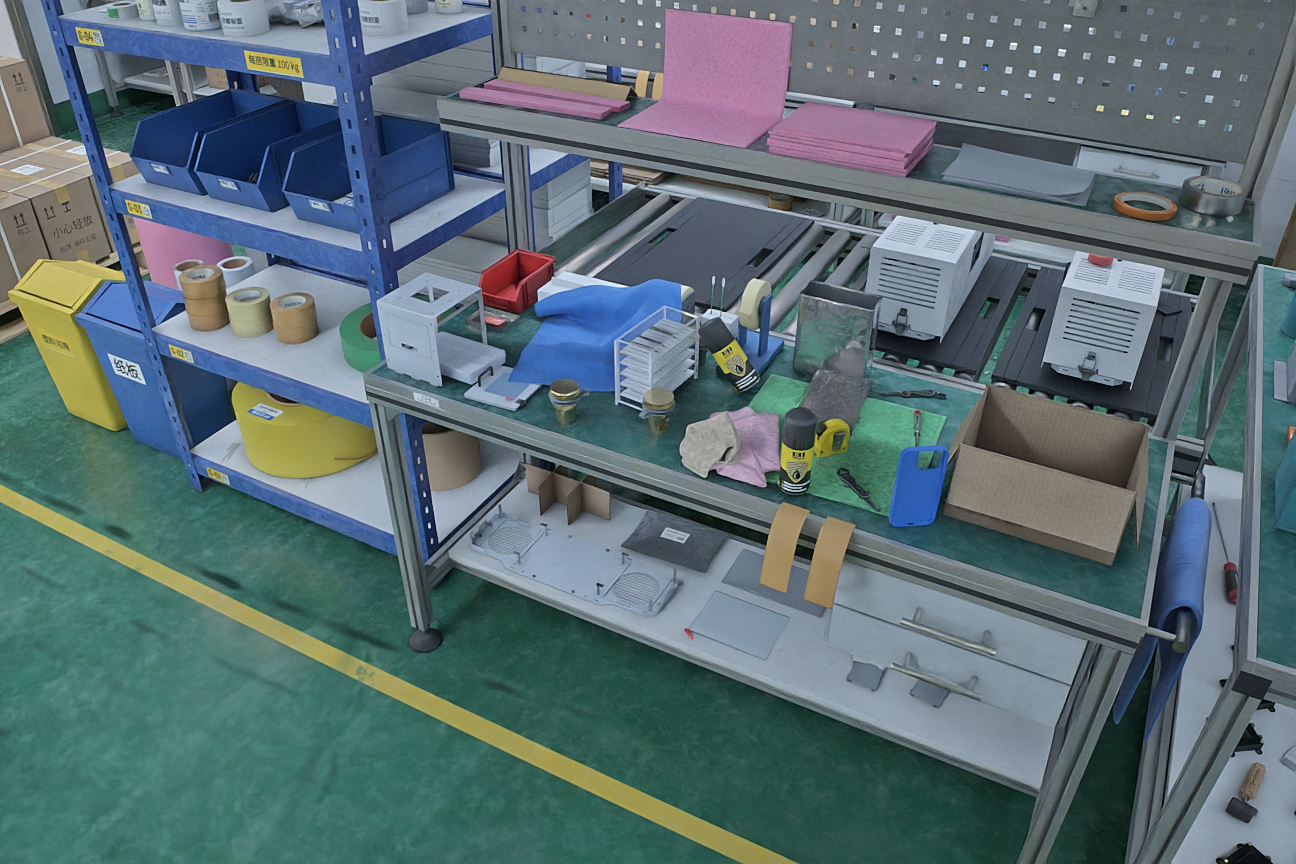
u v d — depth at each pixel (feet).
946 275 6.323
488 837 6.396
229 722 7.143
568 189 8.988
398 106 8.287
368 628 7.932
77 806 6.538
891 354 6.678
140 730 7.071
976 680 5.234
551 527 7.864
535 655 7.704
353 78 5.919
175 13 6.637
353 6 5.756
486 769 6.831
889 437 5.789
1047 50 5.070
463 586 8.338
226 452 9.249
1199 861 5.341
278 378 7.855
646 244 8.053
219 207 7.383
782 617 7.048
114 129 18.615
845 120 5.486
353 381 7.811
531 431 5.890
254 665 7.598
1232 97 4.770
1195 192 4.762
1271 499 5.116
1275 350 6.417
